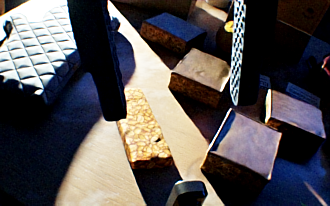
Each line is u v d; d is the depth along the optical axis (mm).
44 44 421
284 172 374
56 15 496
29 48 406
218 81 443
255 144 358
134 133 349
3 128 324
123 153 343
